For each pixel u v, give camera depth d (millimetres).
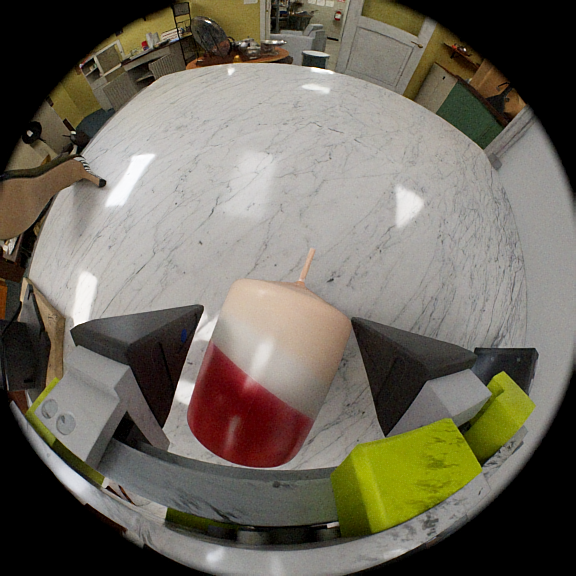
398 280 154
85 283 140
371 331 77
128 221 155
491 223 182
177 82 224
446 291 155
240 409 68
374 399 63
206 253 152
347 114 199
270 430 67
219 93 204
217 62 673
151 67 802
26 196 52
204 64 673
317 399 79
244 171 169
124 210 158
